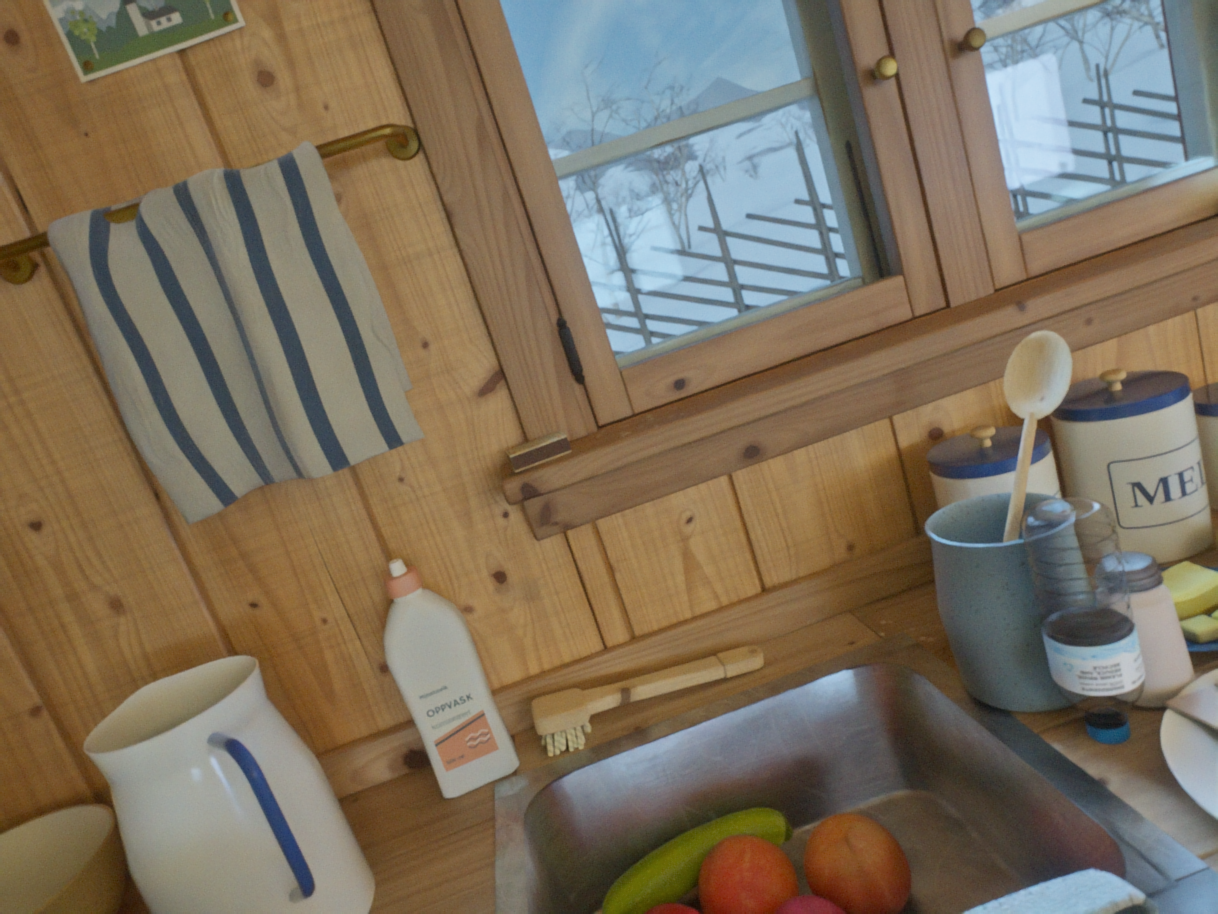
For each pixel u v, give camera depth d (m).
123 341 0.642
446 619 0.718
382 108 0.712
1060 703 0.597
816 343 0.806
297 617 0.789
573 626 0.828
